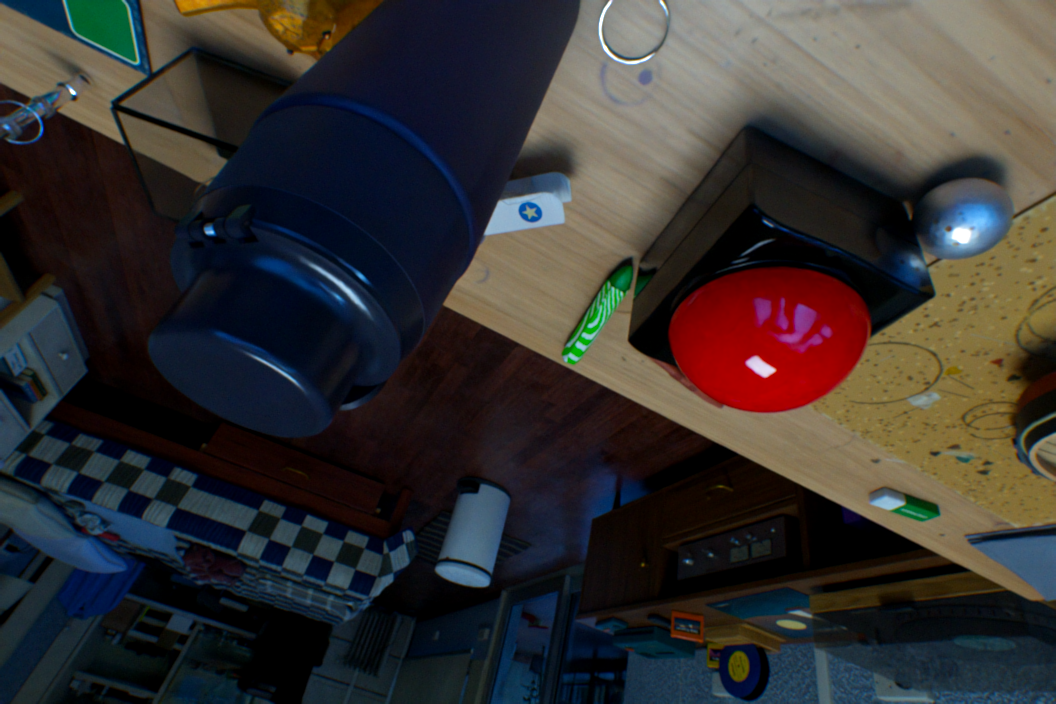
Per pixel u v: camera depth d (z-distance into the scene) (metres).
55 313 2.050
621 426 1.928
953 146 0.278
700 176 0.322
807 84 0.271
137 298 2.002
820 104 0.276
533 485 2.493
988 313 0.347
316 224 0.111
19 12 0.337
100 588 4.757
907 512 0.539
